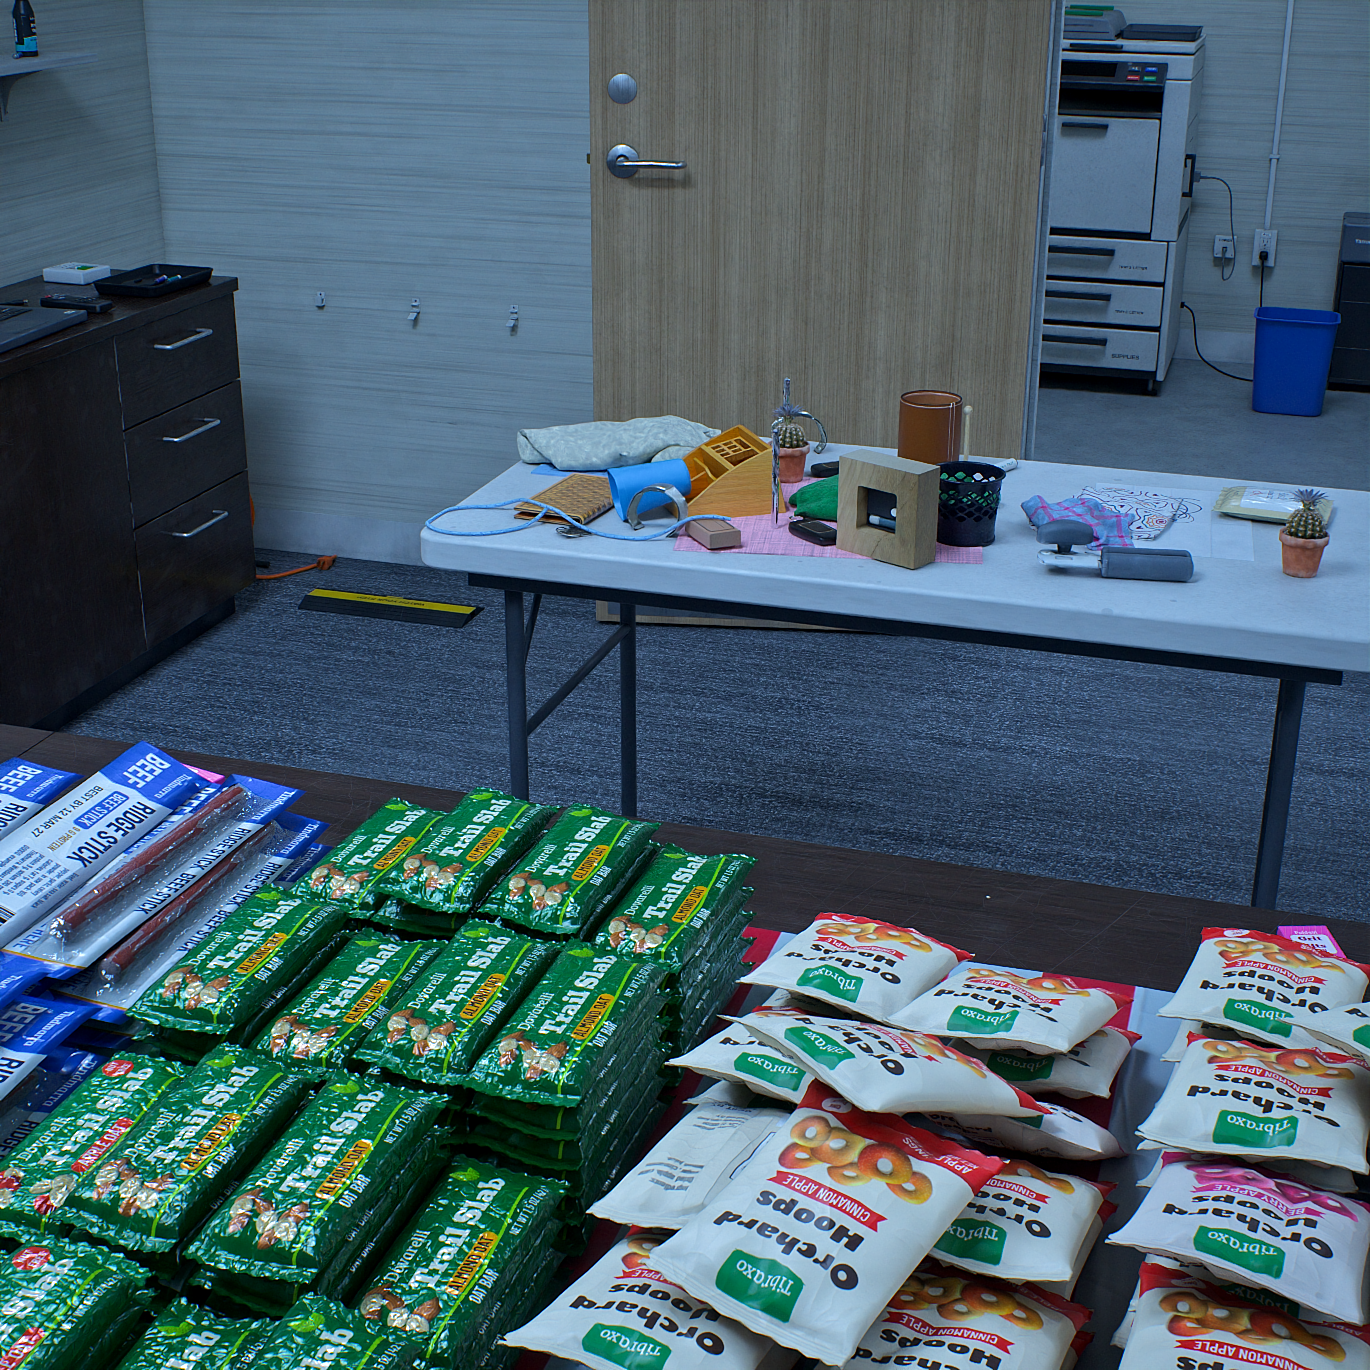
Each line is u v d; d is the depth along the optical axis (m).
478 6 4.105
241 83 4.332
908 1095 0.818
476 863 1.073
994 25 3.716
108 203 4.305
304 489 4.666
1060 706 3.864
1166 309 6.061
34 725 3.656
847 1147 0.811
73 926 1.030
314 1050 0.932
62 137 4.114
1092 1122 0.946
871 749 3.668
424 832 1.143
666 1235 0.832
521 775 2.662
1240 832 3.354
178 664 4.045
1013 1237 0.804
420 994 0.945
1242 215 6.487
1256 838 3.333
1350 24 6.173
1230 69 6.332
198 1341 0.742
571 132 4.145
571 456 2.746
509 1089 0.888
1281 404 5.995
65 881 1.094
